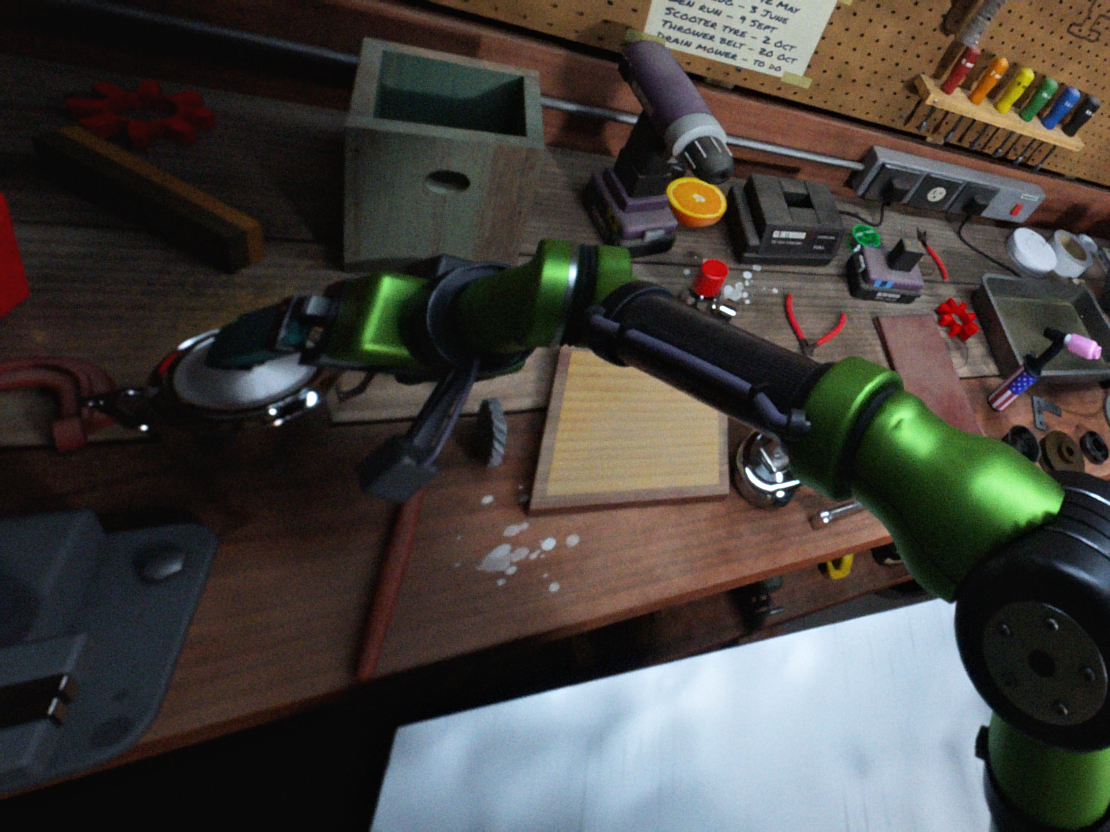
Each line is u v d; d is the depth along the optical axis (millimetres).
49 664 270
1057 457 885
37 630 307
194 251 494
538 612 466
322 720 736
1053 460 876
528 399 564
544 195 727
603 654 924
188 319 468
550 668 880
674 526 560
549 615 468
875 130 1007
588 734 445
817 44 826
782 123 908
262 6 567
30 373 394
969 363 955
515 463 524
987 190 1161
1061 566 203
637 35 720
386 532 449
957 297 1058
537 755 424
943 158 1113
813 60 843
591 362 607
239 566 398
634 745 455
